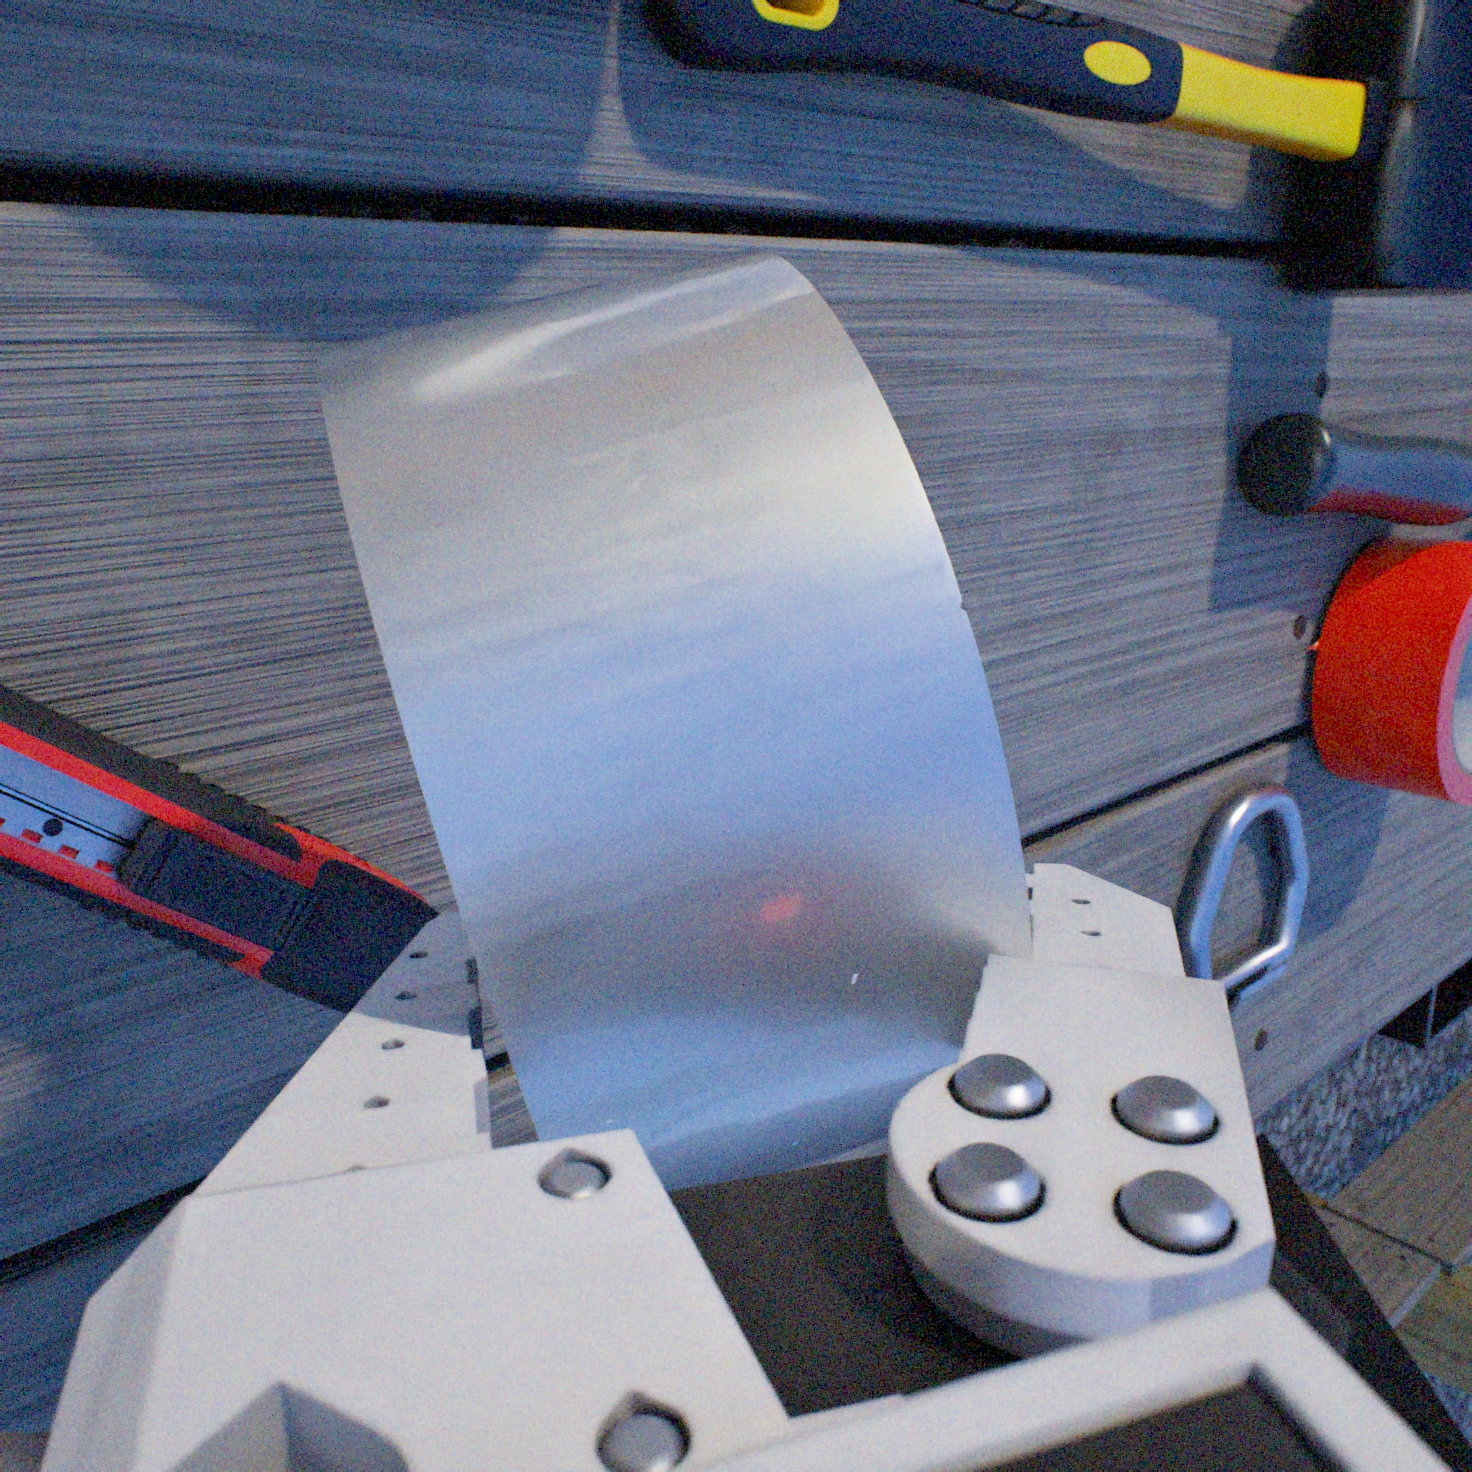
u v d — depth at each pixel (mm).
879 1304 73
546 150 259
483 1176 77
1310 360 477
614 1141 81
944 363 348
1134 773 455
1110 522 414
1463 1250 1342
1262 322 450
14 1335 238
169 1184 251
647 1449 58
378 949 234
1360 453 445
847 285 320
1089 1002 91
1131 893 143
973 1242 67
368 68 233
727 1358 63
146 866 203
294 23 223
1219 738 490
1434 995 826
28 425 209
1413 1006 835
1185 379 426
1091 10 358
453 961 125
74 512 216
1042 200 361
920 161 327
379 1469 60
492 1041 295
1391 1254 1340
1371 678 504
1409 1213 1402
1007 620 389
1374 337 507
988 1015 89
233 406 230
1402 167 397
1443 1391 2920
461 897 104
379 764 263
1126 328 399
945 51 292
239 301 227
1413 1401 498
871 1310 72
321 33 226
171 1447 58
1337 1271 570
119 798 204
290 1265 69
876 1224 79
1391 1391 503
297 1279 68
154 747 233
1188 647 462
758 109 291
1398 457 464
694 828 107
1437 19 383
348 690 255
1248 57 412
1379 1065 2231
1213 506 454
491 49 247
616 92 267
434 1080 101
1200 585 459
